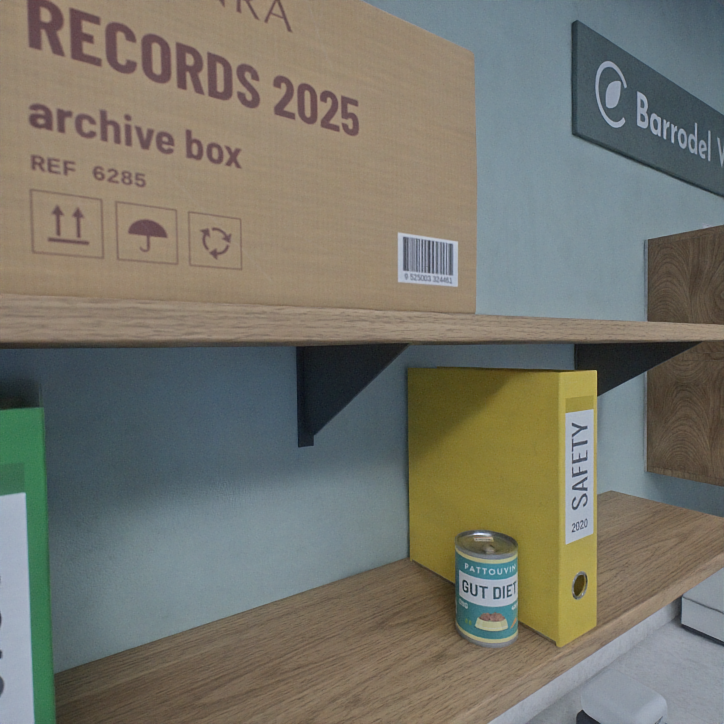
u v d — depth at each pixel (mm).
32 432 255
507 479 587
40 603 259
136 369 543
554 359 986
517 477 574
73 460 510
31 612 257
